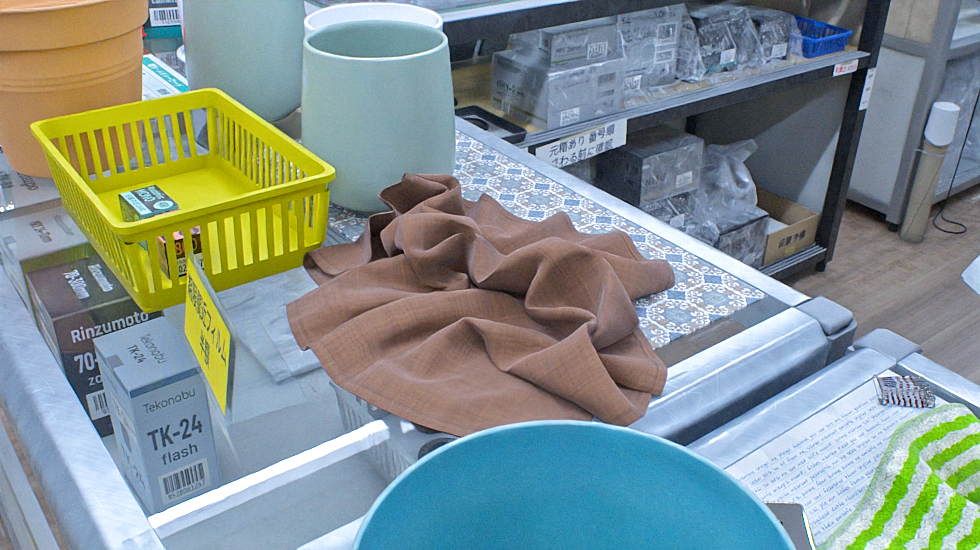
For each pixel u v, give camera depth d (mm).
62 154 884
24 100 886
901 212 2898
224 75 1037
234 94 1047
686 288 790
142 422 892
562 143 1806
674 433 652
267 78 1047
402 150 833
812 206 2676
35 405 631
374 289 752
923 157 2766
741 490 404
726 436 621
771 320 749
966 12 3013
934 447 582
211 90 951
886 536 540
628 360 660
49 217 1191
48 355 681
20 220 1182
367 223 797
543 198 938
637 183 2135
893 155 2869
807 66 2257
